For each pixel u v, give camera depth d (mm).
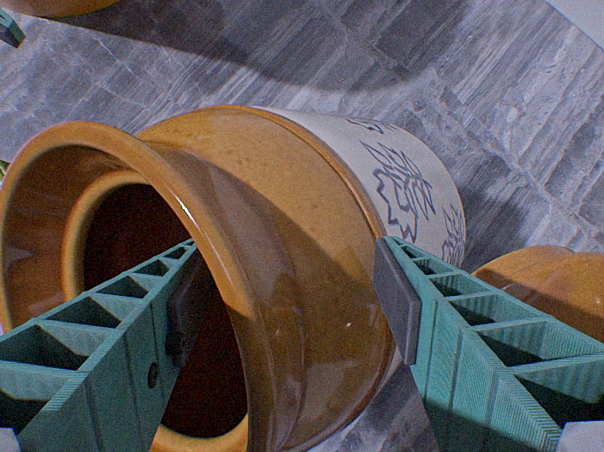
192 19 541
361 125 158
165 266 79
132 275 70
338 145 119
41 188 110
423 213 139
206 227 71
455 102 563
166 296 66
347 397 102
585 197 567
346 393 101
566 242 557
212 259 70
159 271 80
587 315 130
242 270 71
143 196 159
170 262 78
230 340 190
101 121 516
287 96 542
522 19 587
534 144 568
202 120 110
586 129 578
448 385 55
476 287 67
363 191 110
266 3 553
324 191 100
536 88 577
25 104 510
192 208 72
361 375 103
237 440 100
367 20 564
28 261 123
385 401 513
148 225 170
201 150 99
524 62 580
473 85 569
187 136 104
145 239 170
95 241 143
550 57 585
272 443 74
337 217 99
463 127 561
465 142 559
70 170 105
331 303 93
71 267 129
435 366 60
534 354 54
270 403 71
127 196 151
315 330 91
